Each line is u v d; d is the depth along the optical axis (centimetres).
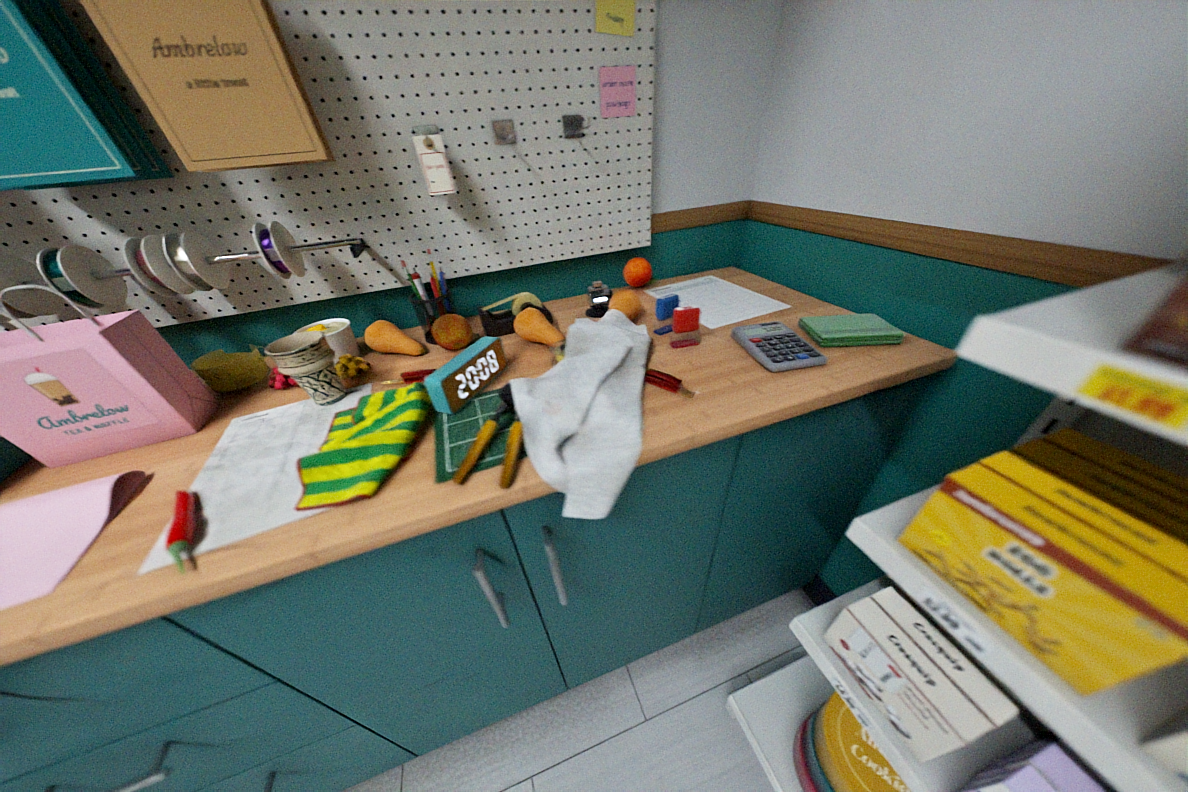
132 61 44.0
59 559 38.6
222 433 55.6
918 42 56.7
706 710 93.3
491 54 62.3
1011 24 47.5
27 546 40.2
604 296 78.9
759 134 88.5
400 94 61.4
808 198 81.0
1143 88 39.9
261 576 37.2
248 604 40.8
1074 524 31.4
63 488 45.0
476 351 57.7
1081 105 44.0
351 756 71.0
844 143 70.8
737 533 72.3
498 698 78.9
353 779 77.6
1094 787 38.5
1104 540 30.1
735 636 106.4
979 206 54.9
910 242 64.0
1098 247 45.5
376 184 66.9
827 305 77.2
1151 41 38.8
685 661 102.3
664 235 94.8
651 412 51.8
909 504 47.8
